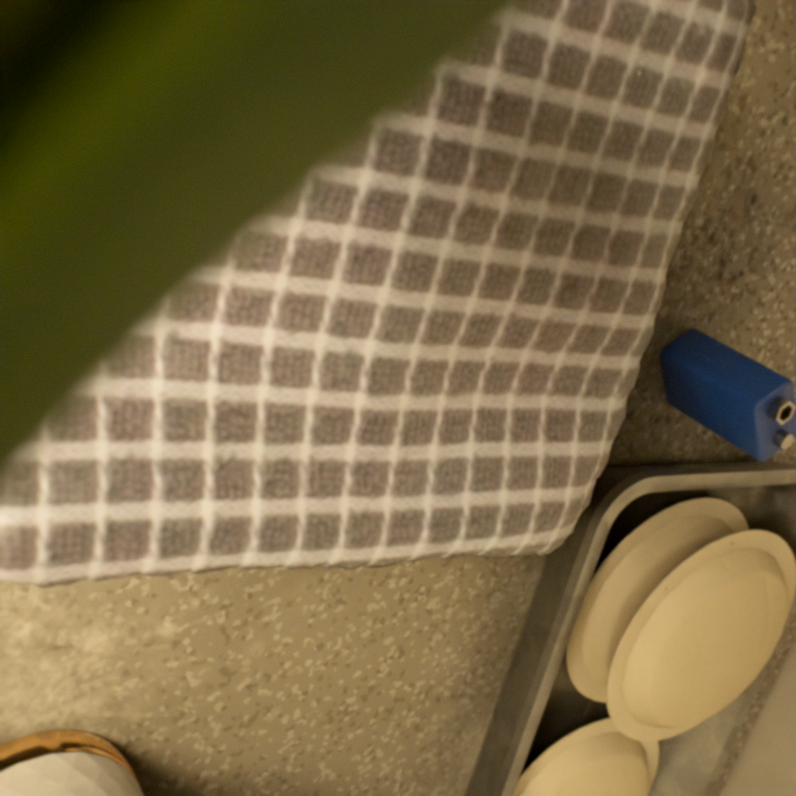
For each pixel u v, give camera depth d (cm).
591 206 24.5
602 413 27.9
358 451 24.0
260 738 36.6
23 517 19.8
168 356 21.4
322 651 36.4
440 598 38.3
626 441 39.8
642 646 38.6
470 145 22.2
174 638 32.9
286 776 38.1
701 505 41.2
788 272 40.4
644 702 39.5
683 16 23.4
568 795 43.5
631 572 40.0
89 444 20.5
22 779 30.1
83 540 20.5
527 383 26.3
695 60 24.2
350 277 22.4
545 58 22.2
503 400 26.1
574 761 43.6
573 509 28.1
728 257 38.3
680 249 36.9
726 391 36.1
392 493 24.7
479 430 25.8
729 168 36.4
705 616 38.5
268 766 37.4
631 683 39.2
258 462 22.7
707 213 36.8
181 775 35.5
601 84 23.1
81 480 20.4
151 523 21.3
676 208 26.3
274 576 33.8
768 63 35.3
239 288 21.7
